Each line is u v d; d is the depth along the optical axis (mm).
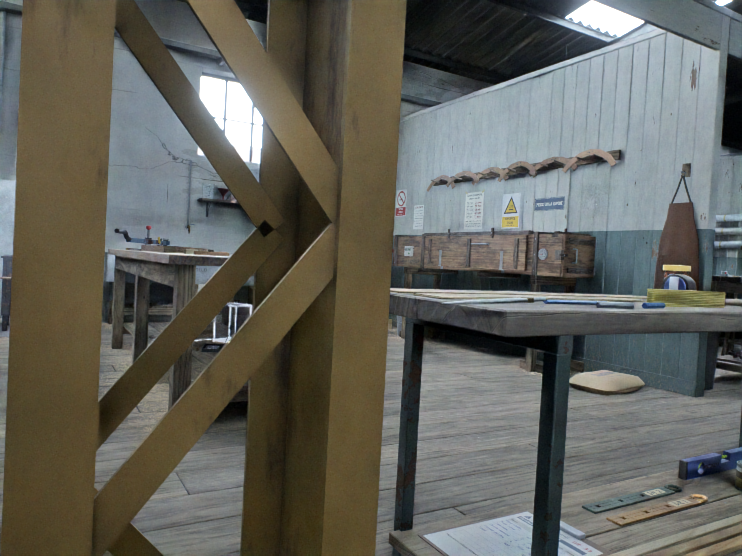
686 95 4241
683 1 3807
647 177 4490
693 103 4193
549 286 5309
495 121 6024
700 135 4140
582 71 5071
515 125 5767
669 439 3001
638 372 4490
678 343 4226
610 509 1390
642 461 2619
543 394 894
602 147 4861
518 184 5701
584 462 2561
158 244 4023
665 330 986
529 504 1399
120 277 4750
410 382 1214
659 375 4339
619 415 3454
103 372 3843
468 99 6421
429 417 3168
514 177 5753
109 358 4338
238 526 1777
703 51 4143
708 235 4082
